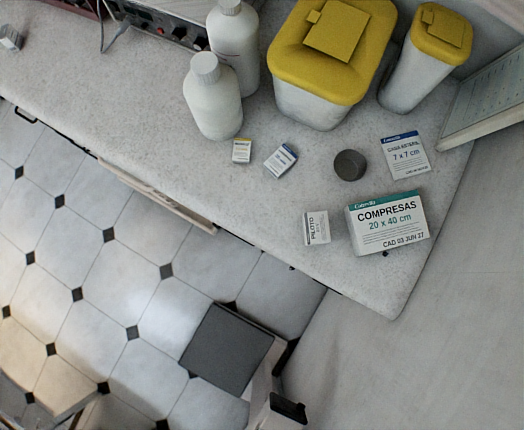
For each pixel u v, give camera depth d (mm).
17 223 1650
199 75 530
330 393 817
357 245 682
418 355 538
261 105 764
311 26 575
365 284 711
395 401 518
